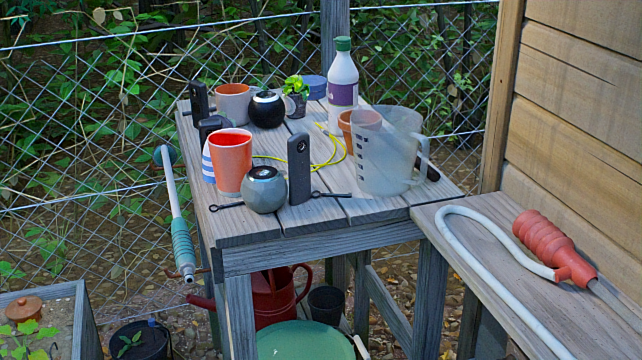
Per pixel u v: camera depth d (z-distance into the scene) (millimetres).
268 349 1476
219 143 1078
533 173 944
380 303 1519
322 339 1505
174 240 1045
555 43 845
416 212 975
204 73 3357
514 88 959
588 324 731
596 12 759
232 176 1042
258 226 982
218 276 1000
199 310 2022
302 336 1516
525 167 963
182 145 1348
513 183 1005
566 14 814
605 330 721
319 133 1313
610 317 741
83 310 1567
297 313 1776
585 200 835
